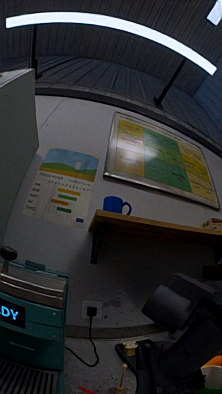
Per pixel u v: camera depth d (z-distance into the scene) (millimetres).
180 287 125
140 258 620
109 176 732
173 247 690
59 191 640
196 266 682
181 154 1042
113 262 581
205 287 112
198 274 665
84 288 504
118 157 811
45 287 149
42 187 622
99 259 571
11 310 116
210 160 1240
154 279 594
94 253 556
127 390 117
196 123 1641
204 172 1060
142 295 549
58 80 1151
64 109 911
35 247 513
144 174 813
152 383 69
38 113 827
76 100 1010
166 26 1126
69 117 879
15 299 126
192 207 847
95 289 514
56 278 264
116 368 211
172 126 1216
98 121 934
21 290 135
